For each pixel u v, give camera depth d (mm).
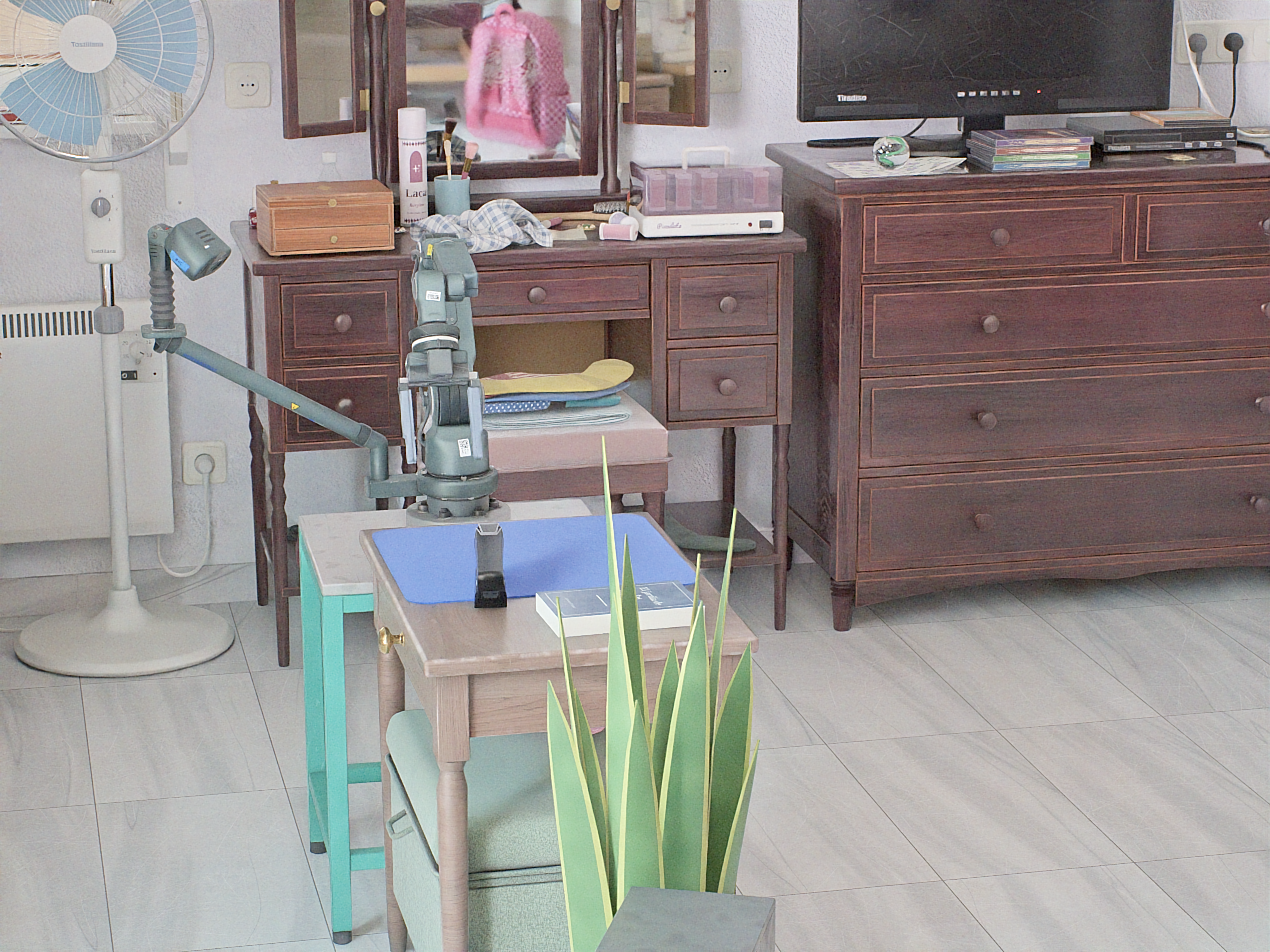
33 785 4566
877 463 5262
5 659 5190
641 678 3108
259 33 5287
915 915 4053
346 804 3907
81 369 5288
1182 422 5374
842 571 5301
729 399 5192
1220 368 5370
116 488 5182
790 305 5181
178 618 5299
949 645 5255
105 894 4135
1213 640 5279
